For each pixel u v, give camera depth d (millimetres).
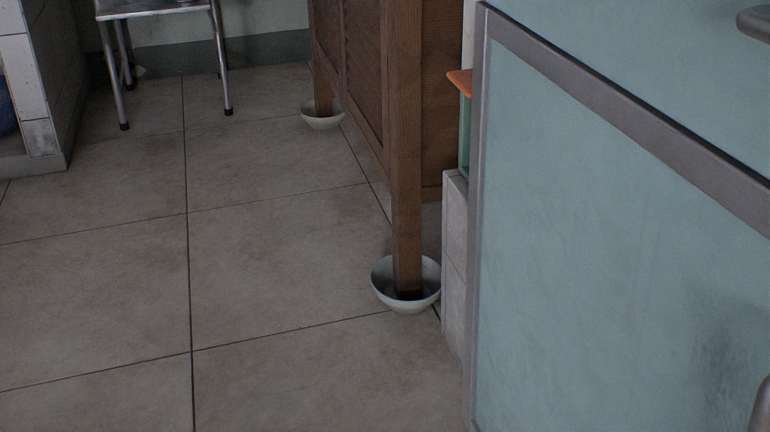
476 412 788
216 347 1075
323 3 1446
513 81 564
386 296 1090
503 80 583
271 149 1658
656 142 385
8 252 1334
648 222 412
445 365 1018
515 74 559
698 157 353
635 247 429
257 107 1887
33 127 1522
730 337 358
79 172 1607
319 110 1732
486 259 684
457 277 954
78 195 1513
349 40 1231
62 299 1199
